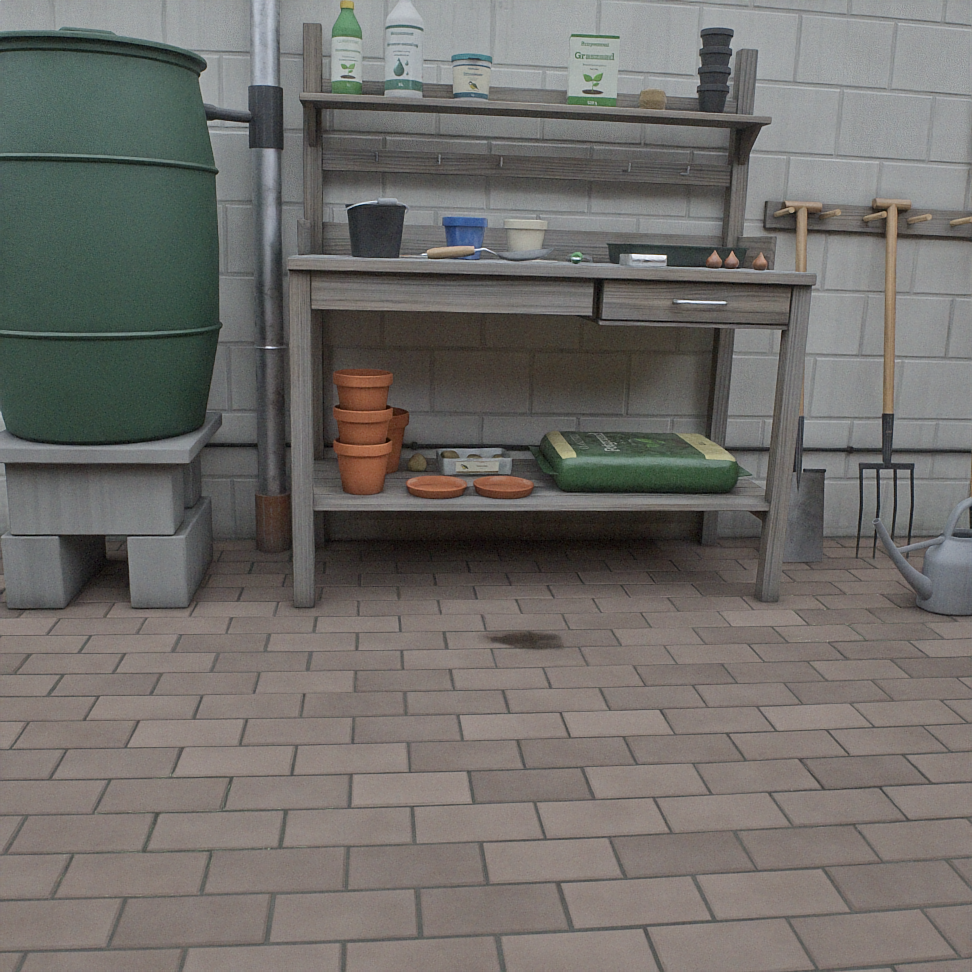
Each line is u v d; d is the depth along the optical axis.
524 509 2.399
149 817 1.497
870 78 2.788
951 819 1.557
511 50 2.664
